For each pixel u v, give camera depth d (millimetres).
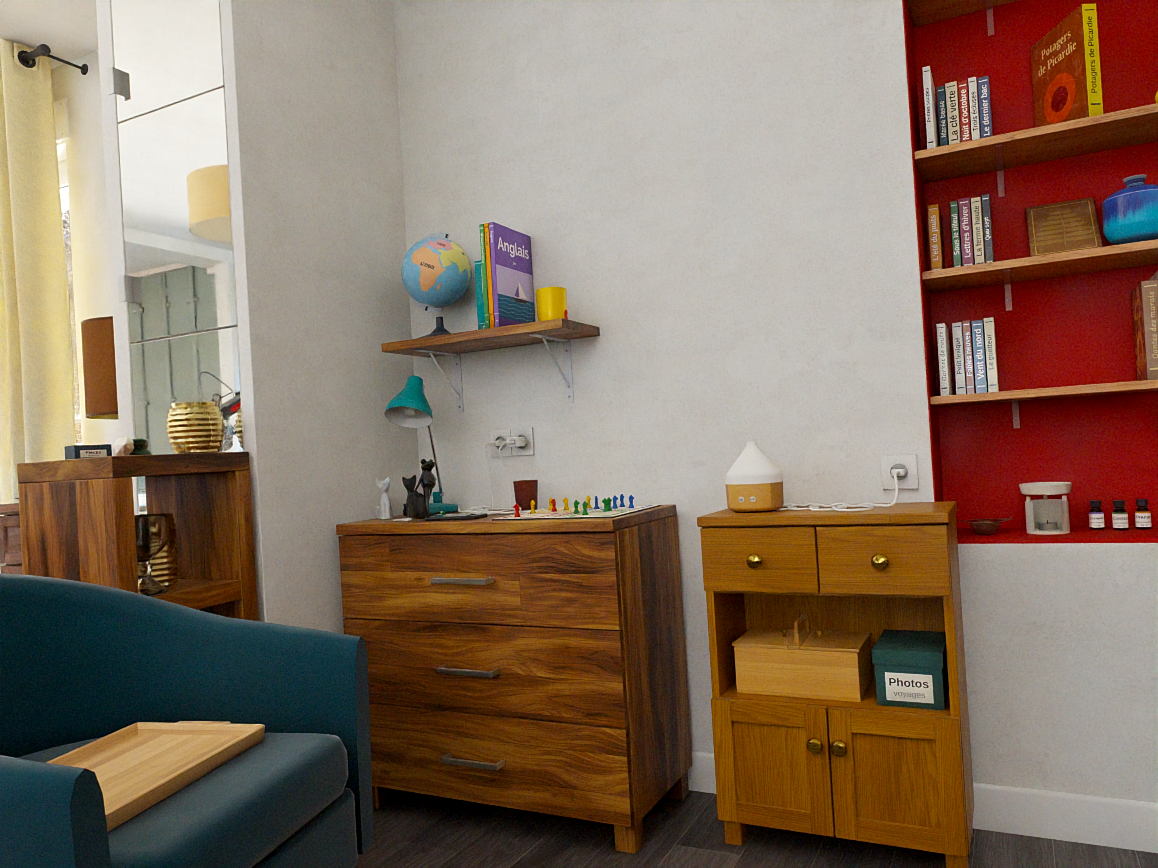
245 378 2067
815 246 2063
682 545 2232
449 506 2404
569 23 2355
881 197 1993
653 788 1974
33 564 1842
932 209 2054
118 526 1726
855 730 1755
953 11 2098
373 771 2186
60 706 1551
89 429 3343
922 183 2151
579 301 2356
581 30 2338
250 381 2060
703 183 2188
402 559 2131
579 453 2365
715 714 1891
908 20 2055
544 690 1952
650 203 2255
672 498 2242
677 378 2230
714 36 2168
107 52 2279
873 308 2005
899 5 1966
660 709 2039
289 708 1560
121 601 1631
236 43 2073
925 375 1956
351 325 2380
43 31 3121
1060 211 2002
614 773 1875
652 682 2005
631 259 2283
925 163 2005
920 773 1707
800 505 1976
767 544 1831
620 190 2294
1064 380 2036
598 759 1893
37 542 1834
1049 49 1952
